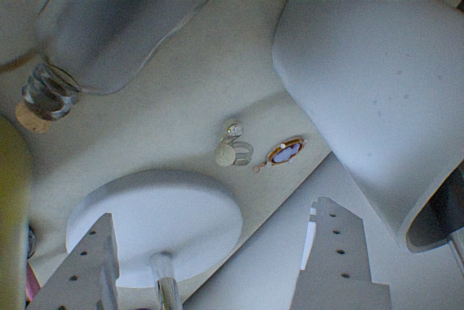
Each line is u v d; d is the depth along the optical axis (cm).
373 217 19.8
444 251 15.8
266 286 25.6
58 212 18.1
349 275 7.2
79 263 7.5
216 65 14.8
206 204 19.4
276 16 14.0
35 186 16.3
